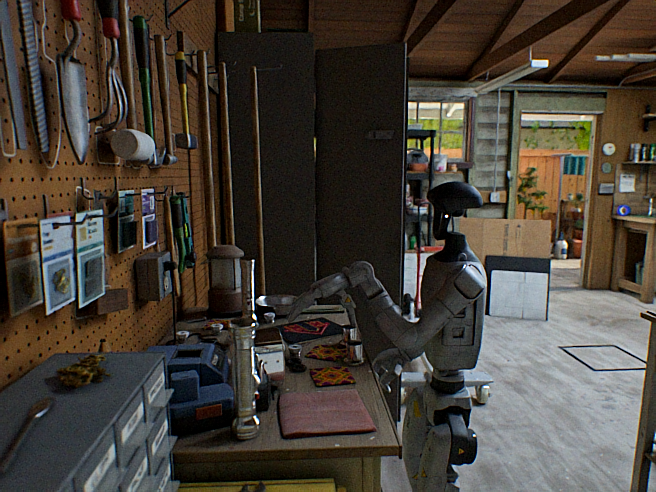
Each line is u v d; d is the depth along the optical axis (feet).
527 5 13.160
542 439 7.899
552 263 23.816
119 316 3.239
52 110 2.374
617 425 8.317
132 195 3.205
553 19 10.878
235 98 7.102
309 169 7.337
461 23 13.930
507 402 9.211
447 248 4.009
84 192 2.700
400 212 7.130
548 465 7.179
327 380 3.318
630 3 12.653
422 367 10.922
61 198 2.462
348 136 7.207
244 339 2.508
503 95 17.224
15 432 1.528
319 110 7.289
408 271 15.769
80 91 2.402
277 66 7.066
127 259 3.402
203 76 5.182
